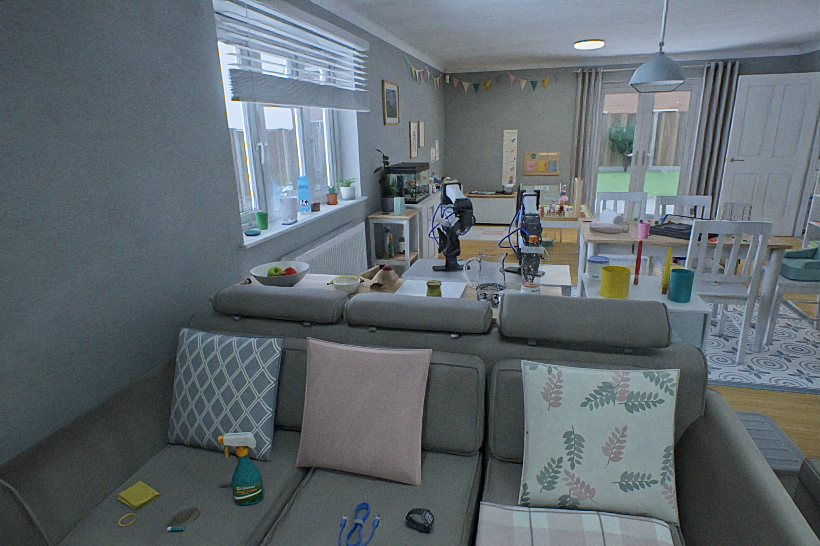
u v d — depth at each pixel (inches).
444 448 61.16
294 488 59.37
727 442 53.38
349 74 140.66
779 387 109.19
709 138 264.28
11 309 56.71
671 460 50.09
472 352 64.45
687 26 187.63
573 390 51.88
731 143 244.13
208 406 61.68
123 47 69.90
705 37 212.93
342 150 163.70
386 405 56.24
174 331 82.96
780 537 41.14
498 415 58.73
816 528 58.08
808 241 213.52
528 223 81.08
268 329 72.29
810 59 239.63
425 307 66.30
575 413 51.15
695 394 58.27
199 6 84.71
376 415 56.17
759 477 47.93
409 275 97.68
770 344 129.83
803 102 231.33
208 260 90.66
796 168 239.81
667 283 68.85
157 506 54.54
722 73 258.51
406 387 56.68
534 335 61.20
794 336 134.71
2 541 53.56
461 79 294.24
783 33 207.40
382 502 54.30
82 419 60.87
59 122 61.19
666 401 50.30
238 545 49.79
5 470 51.79
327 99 127.36
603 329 58.85
